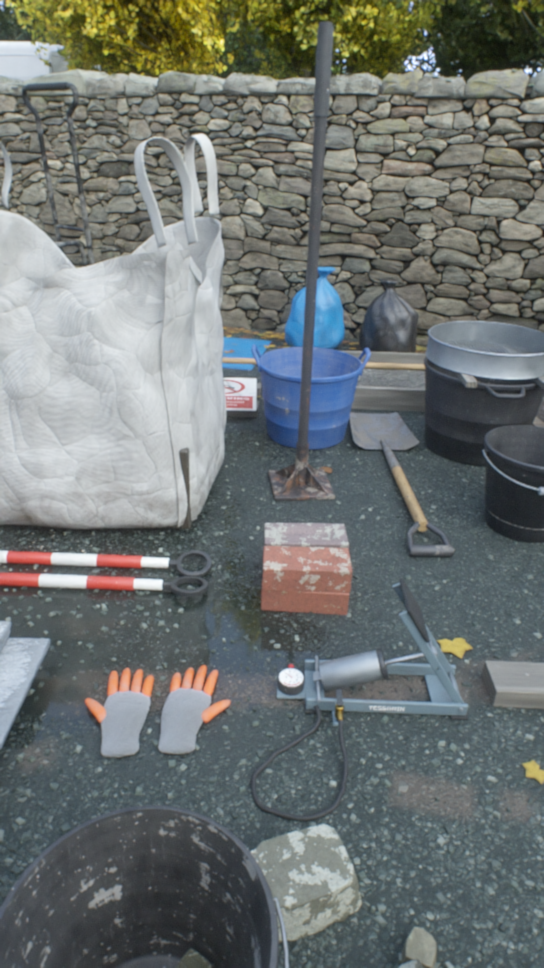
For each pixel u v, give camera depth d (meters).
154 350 1.675
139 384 1.683
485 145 3.388
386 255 3.665
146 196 1.486
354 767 1.217
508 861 1.065
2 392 1.698
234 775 1.195
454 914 0.989
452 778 1.202
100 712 1.290
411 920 0.980
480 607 1.650
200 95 3.661
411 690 1.389
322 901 0.946
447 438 2.377
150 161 3.869
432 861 1.061
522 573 1.786
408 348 3.465
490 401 2.221
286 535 1.709
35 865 0.769
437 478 2.283
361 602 1.655
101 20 9.375
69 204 4.188
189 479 1.843
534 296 3.553
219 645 1.501
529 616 1.623
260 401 2.912
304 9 9.330
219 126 3.654
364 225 3.677
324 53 1.611
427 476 2.295
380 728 1.300
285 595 1.593
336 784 1.183
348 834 1.099
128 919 0.892
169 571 1.753
